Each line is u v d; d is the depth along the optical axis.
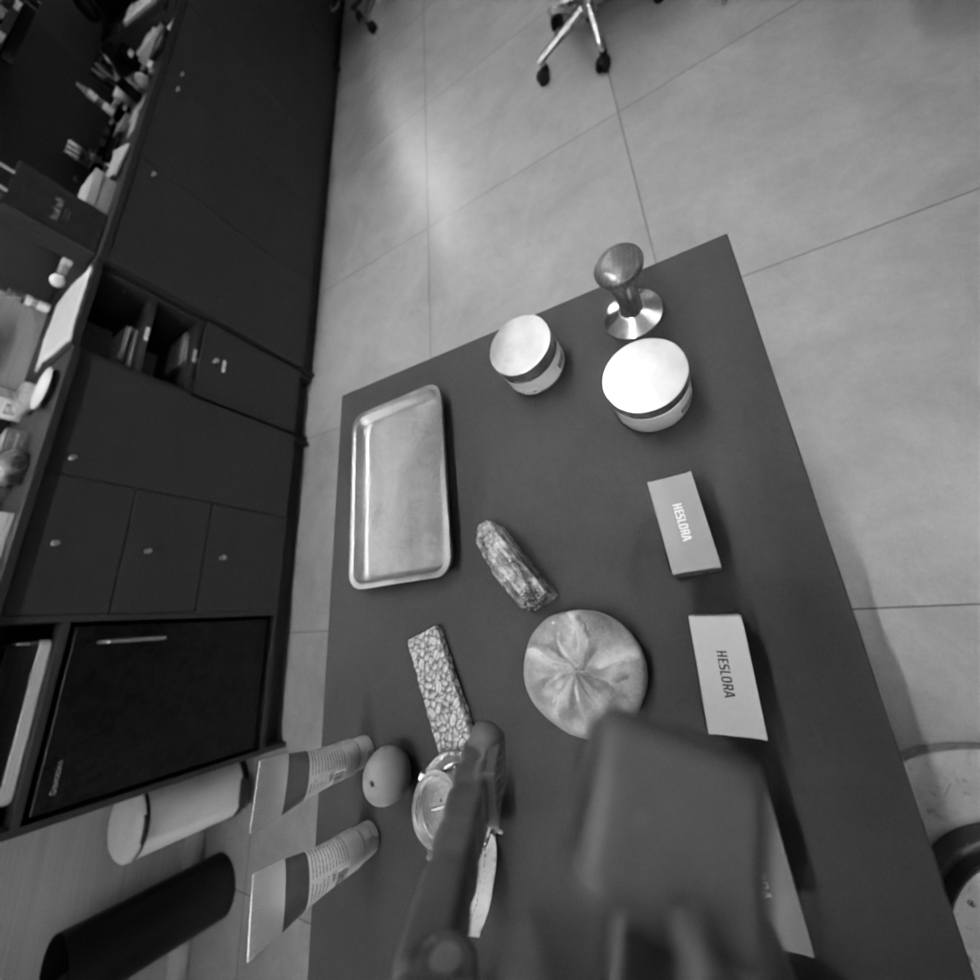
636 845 0.054
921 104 1.043
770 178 1.191
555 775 0.364
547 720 0.379
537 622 0.407
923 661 0.802
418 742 0.440
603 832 0.055
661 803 0.056
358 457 0.580
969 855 0.657
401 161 2.233
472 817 0.172
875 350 0.964
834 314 1.024
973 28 1.027
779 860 0.240
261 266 1.959
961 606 0.795
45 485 1.150
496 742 0.220
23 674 1.158
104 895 1.414
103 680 1.173
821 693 0.290
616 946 0.061
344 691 0.508
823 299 1.045
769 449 0.344
